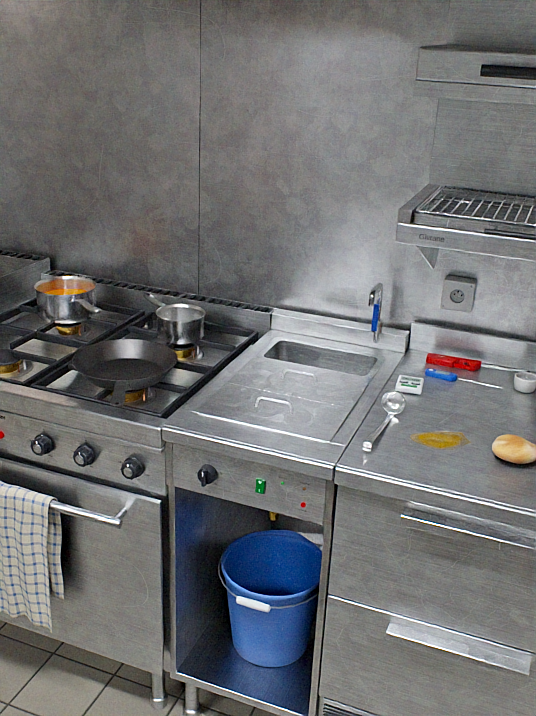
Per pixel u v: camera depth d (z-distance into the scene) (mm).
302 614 2027
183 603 2026
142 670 2281
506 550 1537
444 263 2146
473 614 1657
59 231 2570
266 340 2251
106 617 2039
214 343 2219
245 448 1692
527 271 2073
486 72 1508
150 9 2195
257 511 2474
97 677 2250
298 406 1866
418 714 1807
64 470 1973
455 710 1764
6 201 2604
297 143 2177
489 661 1648
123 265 2526
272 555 2226
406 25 1969
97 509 1913
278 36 2093
